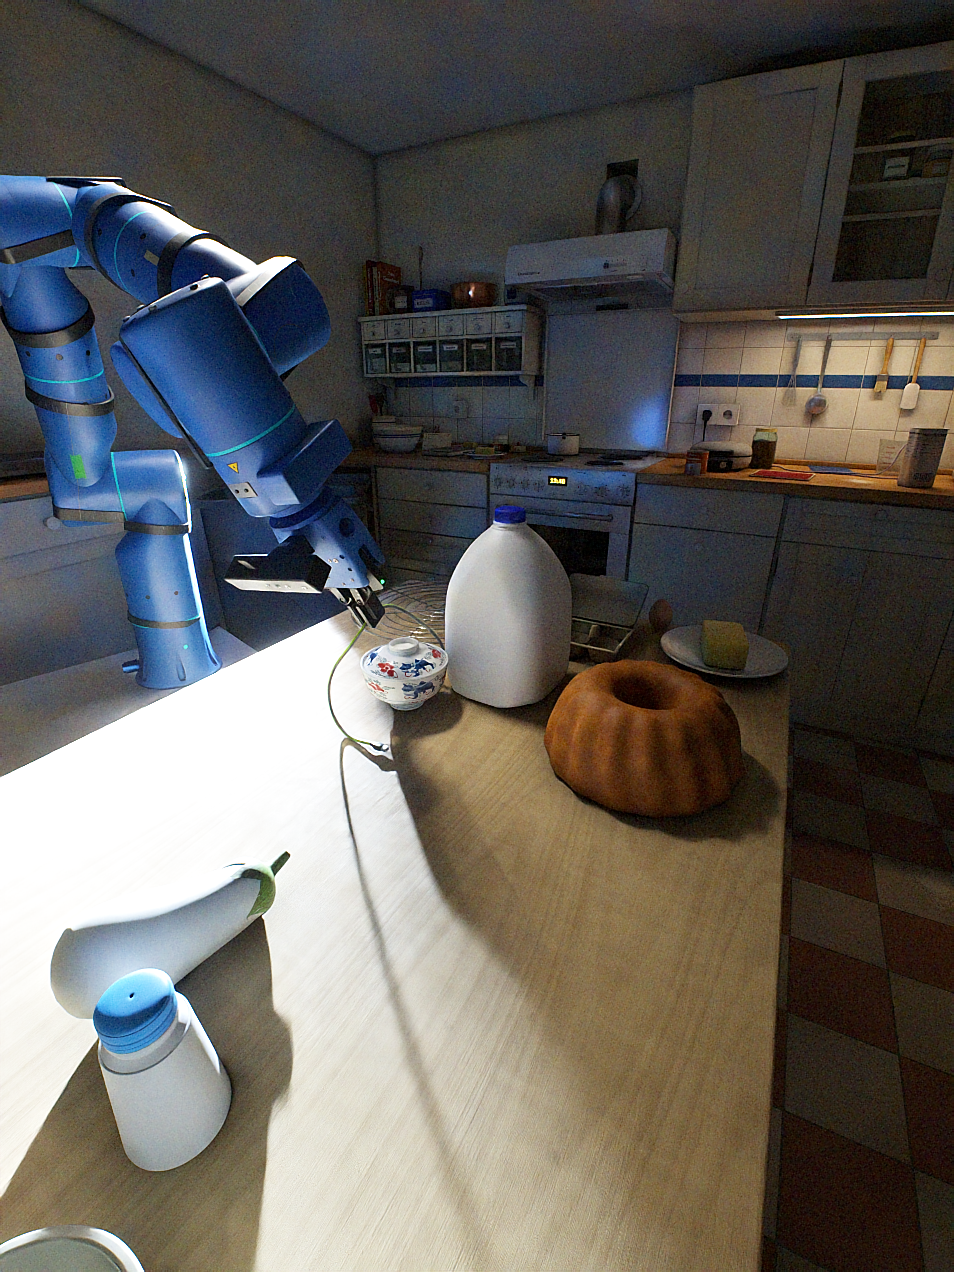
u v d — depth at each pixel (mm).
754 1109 331
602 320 2445
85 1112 327
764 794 605
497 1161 309
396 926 454
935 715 1860
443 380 2914
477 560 737
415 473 2497
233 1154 310
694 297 2004
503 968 420
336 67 1918
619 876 502
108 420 862
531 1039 372
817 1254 778
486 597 727
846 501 1787
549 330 2563
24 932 442
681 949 434
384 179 2701
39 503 1352
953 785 1778
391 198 2718
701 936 444
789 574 1930
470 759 666
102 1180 296
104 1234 206
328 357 2679
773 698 797
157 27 1662
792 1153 896
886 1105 956
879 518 1725
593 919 460
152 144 1795
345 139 2493
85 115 1610
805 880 1434
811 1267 765
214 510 1663
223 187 2045
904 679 1875
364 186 2669
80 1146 310
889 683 1901
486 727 730
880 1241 787
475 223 2578
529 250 2081
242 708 772
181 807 585
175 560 1000
